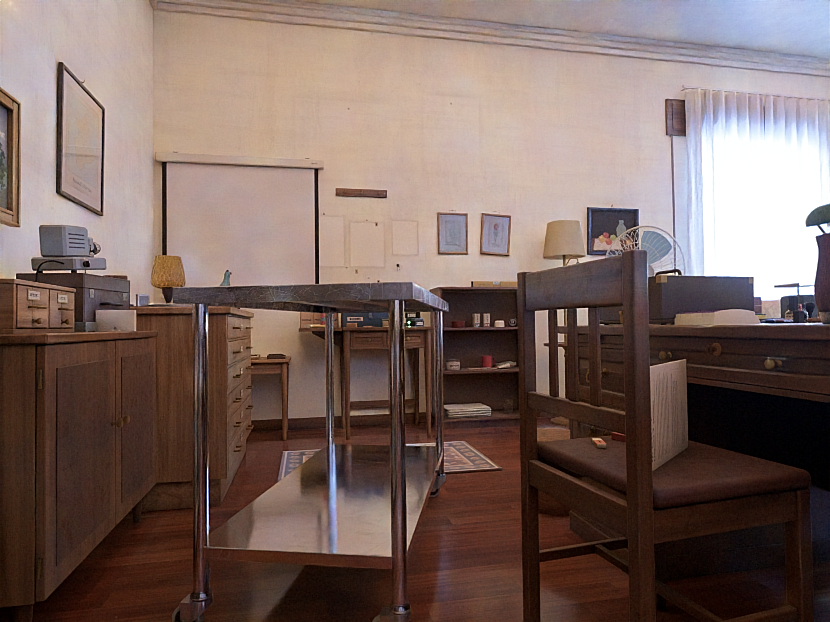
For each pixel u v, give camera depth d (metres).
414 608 1.420
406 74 4.160
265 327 3.896
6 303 1.223
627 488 0.950
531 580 1.292
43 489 1.230
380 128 4.108
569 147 4.426
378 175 4.095
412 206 4.143
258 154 3.918
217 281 3.794
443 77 4.221
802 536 1.038
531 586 1.291
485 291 4.158
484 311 4.210
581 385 1.882
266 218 3.874
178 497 2.224
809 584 1.040
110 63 2.948
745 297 1.611
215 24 3.880
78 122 2.486
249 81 3.918
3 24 1.898
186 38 3.837
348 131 4.057
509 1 3.943
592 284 1.051
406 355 4.103
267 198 3.879
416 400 4.036
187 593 1.516
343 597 1.482
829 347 0.984
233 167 3.836
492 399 4.205
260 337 3.887
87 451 1.463
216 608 1.433
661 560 1.409
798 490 1.043
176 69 3.818
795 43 4.592
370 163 4.085
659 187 4.588
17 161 1.860
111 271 2.938
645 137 4.573
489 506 2.209
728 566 1.594
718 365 1.255
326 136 4.022
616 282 0.983
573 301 1.112
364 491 1.727
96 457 1.526
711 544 1.591
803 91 4.920
